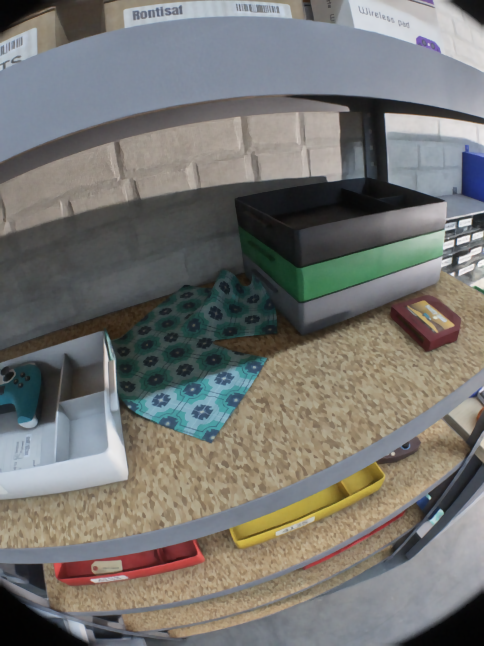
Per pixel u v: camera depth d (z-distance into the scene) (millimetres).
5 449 317
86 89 98
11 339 547
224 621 818
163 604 394
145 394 405
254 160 578
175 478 299
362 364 405
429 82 145
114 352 450
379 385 370
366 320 482
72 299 569
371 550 724
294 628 828
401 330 449
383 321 474
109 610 367
